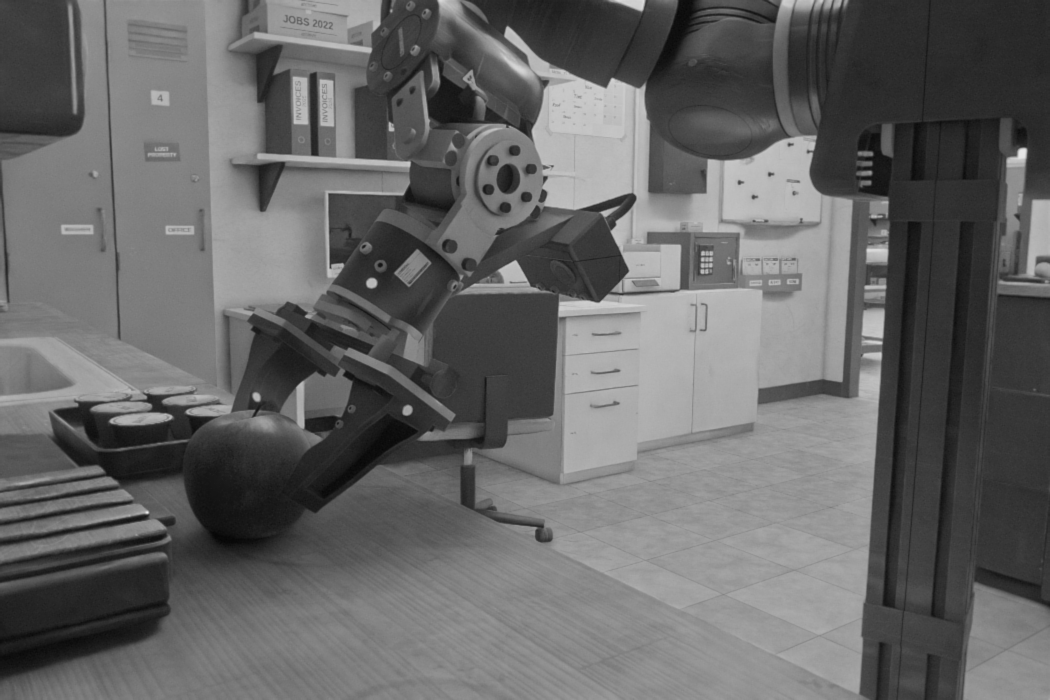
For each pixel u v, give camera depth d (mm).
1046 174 487
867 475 3891
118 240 2799
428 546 433
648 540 3050
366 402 410
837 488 3689
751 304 4605
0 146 341
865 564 2838
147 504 401
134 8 2749
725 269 4686
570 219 527
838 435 4663
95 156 2733
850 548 2983
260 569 402
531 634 339
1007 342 2551
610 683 303
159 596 336
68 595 316
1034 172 490
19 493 398
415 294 454
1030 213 4720
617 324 3772
